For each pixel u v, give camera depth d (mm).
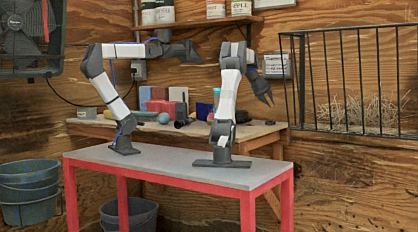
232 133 1336
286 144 1917
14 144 2021
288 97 1926
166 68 2374
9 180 1756
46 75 1959
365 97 1712
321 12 1784
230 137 1334
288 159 1963
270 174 1239
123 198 1862
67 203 1636
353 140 1763
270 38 1948
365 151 1738
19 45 1828
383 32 1641
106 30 2445
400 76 1621
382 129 1639
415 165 1625
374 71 1679
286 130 1909
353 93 1740
